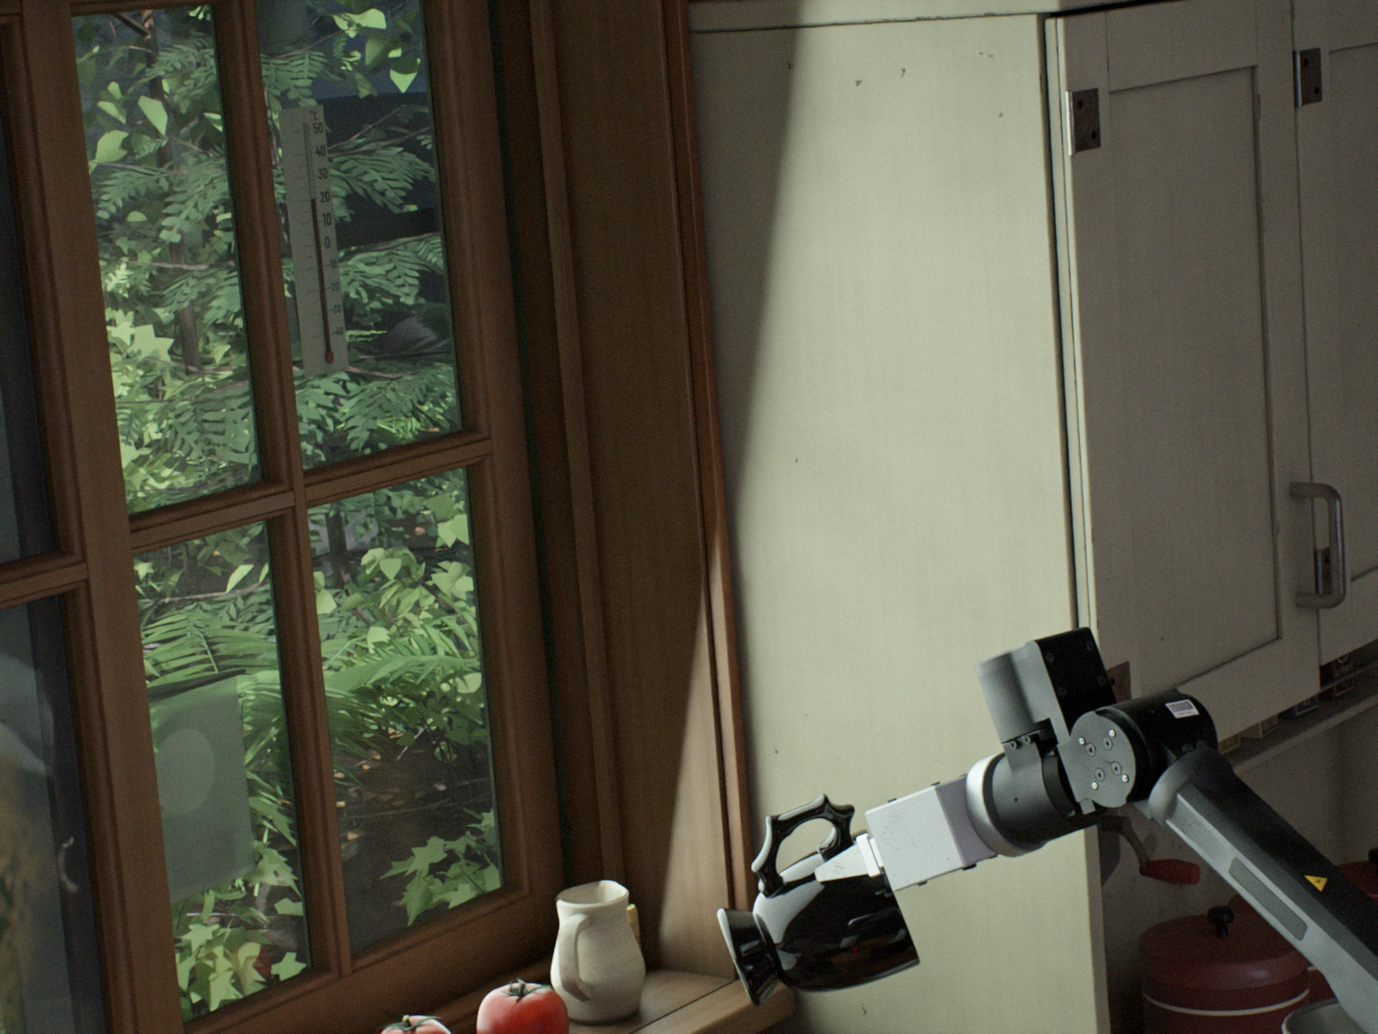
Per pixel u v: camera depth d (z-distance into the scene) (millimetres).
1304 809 3221
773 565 2443
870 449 2370
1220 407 2422
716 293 2428
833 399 2381
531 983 2515
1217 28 2378
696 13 2389
